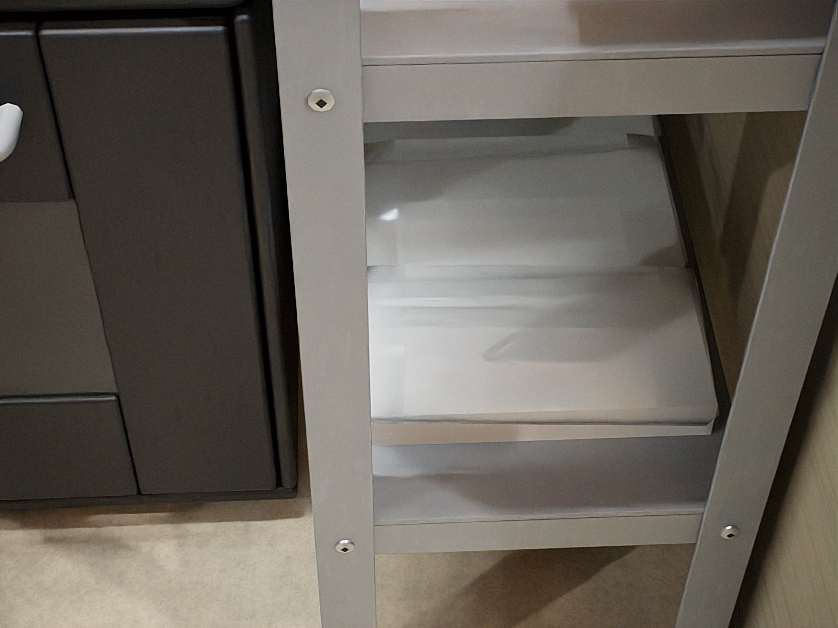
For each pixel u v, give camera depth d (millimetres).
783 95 556
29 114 721
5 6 678
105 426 901
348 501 729
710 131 893
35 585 953
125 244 789
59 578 957
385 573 961
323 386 663
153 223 779
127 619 937
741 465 723
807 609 726
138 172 752
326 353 647
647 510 754
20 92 711
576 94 551
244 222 782
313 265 606
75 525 984
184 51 698
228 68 707
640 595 951
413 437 776
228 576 959
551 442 782
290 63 530
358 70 534
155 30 690
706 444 782
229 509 993
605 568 965
